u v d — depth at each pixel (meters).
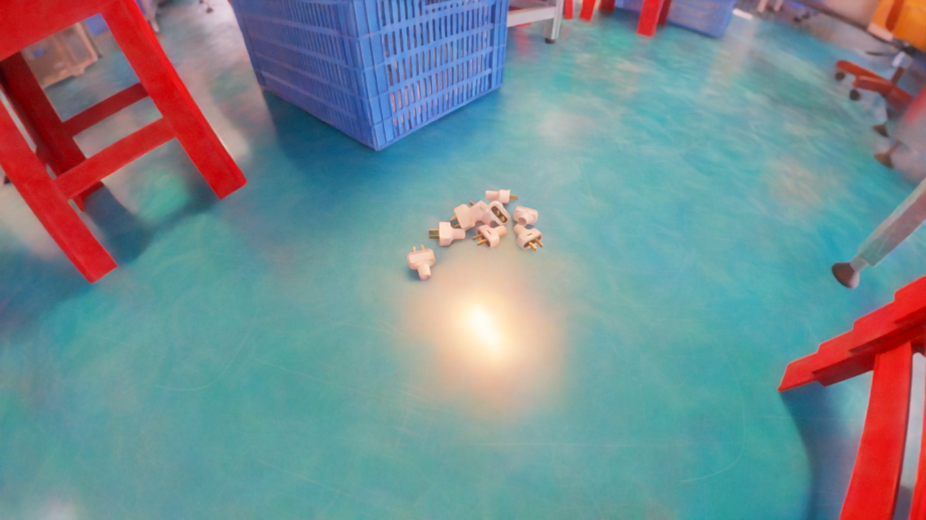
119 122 0.894
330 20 0.527
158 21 2.170
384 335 0.433
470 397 0.381
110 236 0.548
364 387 0.387
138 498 0.278
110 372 0.374
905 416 0.161
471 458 0.337
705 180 0.647
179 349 0.406
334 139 0.733
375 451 0.340
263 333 0.429
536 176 0.641
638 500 0.299
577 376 0.395
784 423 0.332
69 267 0.495
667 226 0.558
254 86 0.966
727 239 0.538
